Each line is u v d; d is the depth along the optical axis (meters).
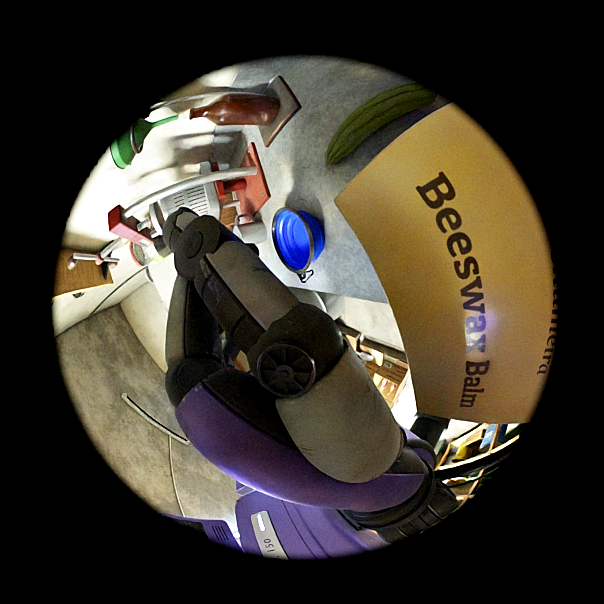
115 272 0.446
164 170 0.181
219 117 0.064
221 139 0.195
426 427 0.237
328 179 0.163
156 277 0.638
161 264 0.644
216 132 0.154
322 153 0.137
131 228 0.135
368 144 0.089
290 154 0.173
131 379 0.819
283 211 0.214
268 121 0.116
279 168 0.213
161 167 0.158
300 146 0.149
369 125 0.056
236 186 0.305
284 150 0.173
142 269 0.844
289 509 0.122
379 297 0.208
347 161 0.124
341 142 0.090
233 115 0.072
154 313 1.553
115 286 0.596
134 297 1.260
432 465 0.066
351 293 0.254
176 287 0.059
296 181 0.207
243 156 0.267
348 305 1.495
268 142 0.170
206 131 0.135
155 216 0.177
